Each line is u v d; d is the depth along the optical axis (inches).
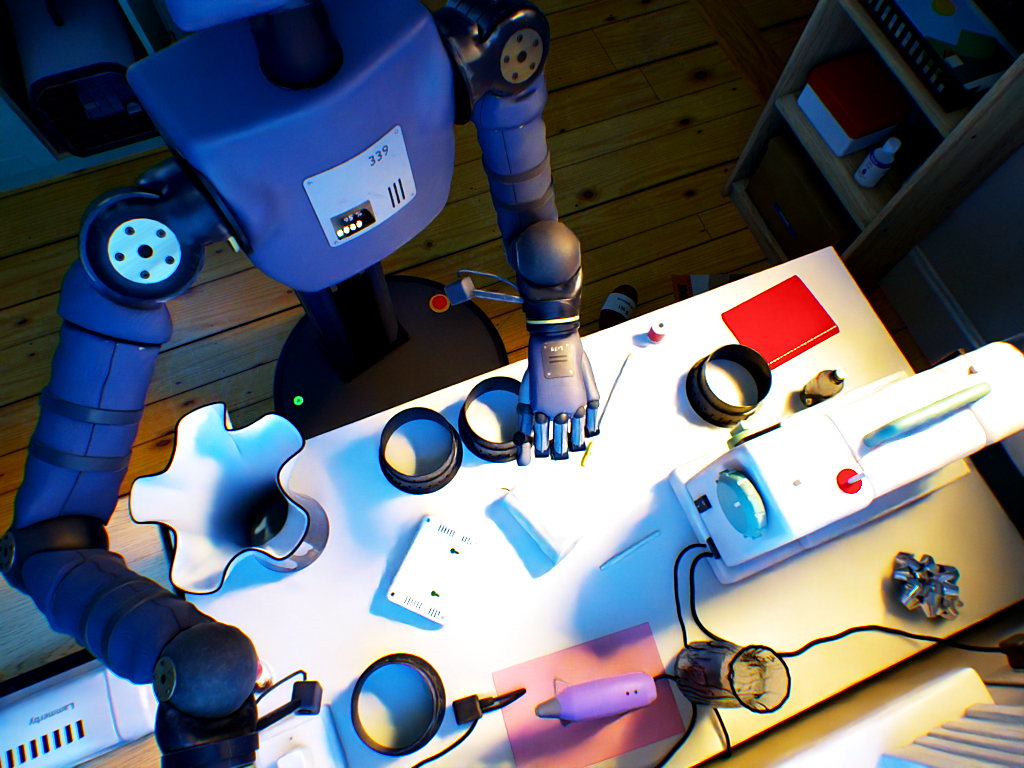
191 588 26.91
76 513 28.32
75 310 26.09
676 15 94.12
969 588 38.78
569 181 83.63
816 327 44.13
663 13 94.16
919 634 37.80
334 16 27.78
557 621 37.38
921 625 37.98
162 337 27.81
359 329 57.06
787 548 37.18
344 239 32.50
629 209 82.53
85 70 69.71
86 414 26.79
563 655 36.71
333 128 27.41
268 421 29.17
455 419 41.20
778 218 76.17
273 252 31.22
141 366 27.79
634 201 82.96
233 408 72.02
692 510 37.94
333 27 27.57
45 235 78.46
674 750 35.18
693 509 37.89
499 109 33.09
